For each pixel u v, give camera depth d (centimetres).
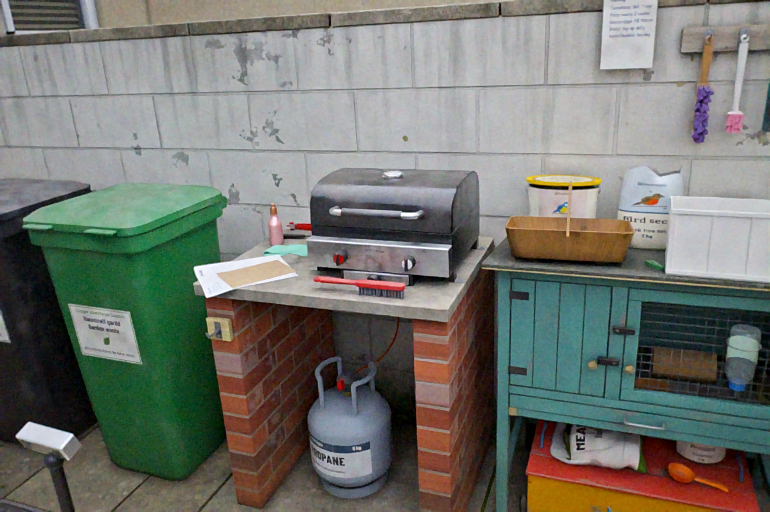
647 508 187.0
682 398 171.8
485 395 229.4
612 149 202.1
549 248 169.6
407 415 265.0
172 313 213.9
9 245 222.1
